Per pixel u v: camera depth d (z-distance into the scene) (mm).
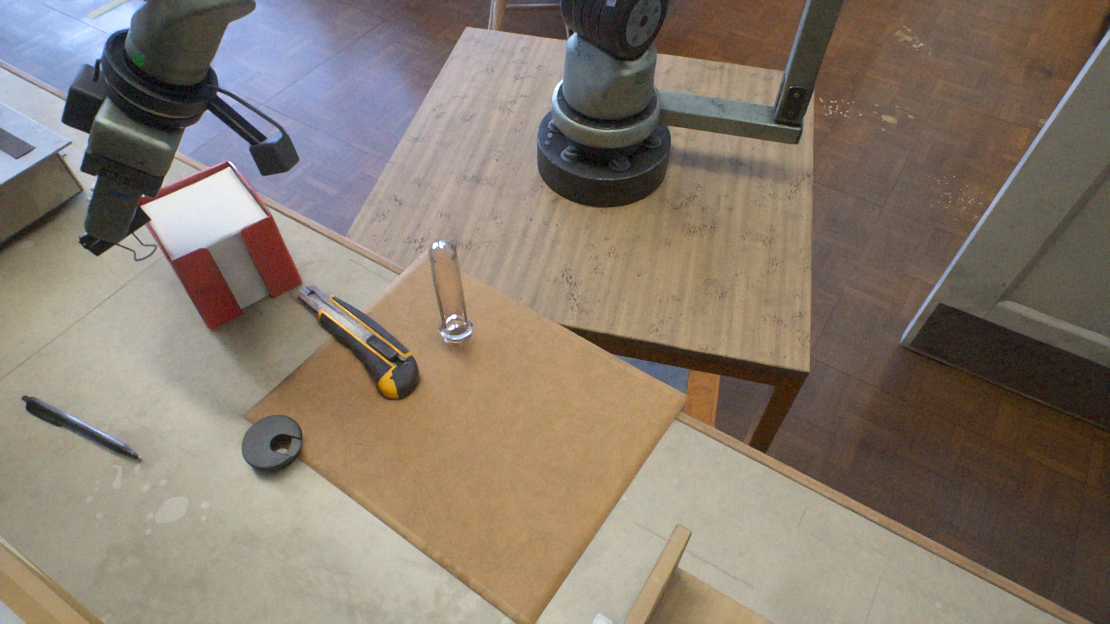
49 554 557
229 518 577
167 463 606
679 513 585
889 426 1615
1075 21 2692
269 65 2447
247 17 2632
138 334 688
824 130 2269
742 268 817
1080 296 1425
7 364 665
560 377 663
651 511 586
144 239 765
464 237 841
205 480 597
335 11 2666
